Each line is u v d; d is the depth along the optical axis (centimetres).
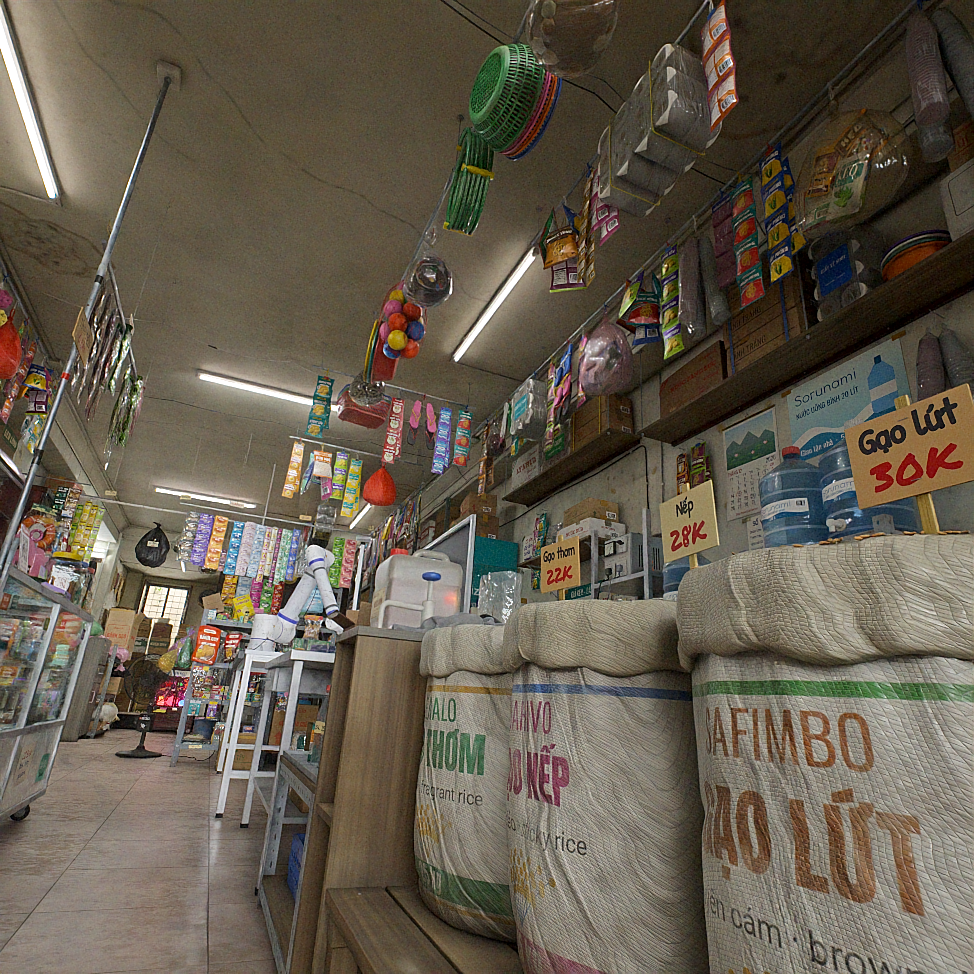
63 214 322.2
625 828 59.9
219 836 265.2
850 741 38.3
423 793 95.6
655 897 56.9
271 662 280.6
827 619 39.9
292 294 373.5
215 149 277.2
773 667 42.9
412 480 669.0
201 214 315.6
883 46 216.1
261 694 530.1
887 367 234.6
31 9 224.5
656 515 349.5
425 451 590.4
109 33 230.9
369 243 327.5
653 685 64.0
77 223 327.8
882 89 224.9
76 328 192.1
